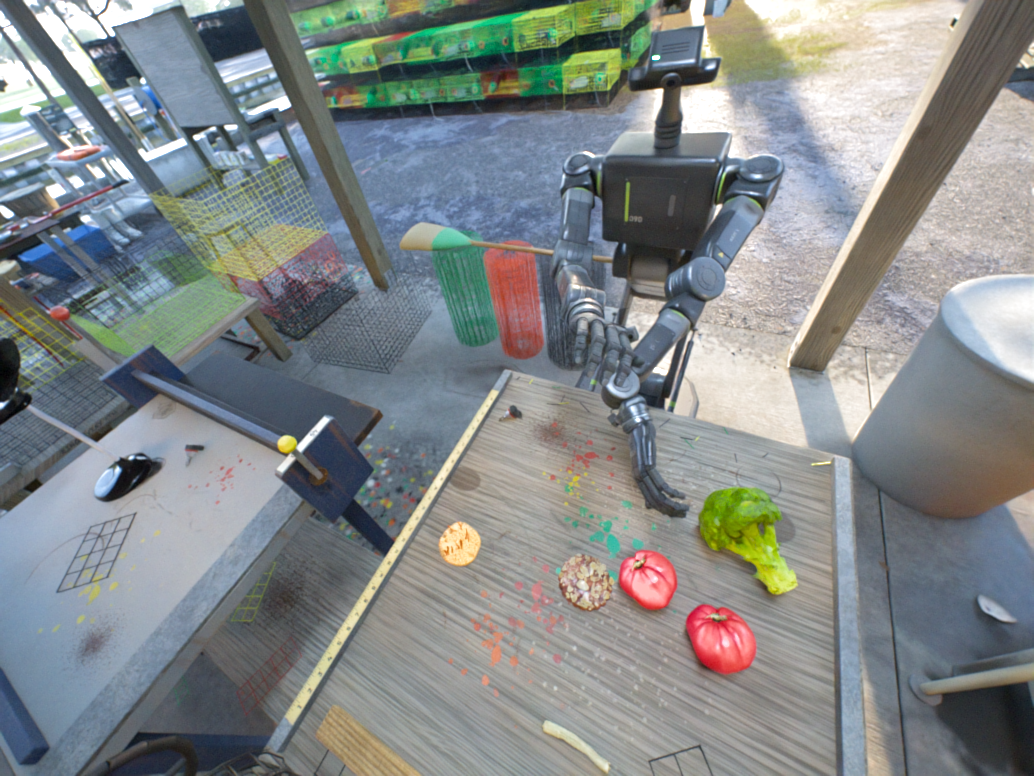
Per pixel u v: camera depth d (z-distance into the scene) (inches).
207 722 53.76
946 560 52.14
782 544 28.59
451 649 27.64
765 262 99.89
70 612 31.71
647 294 63.68
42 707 27.35
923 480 52.81
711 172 36.10
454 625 28.61
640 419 29.07
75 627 30.81
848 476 30.17
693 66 31.01
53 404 79.48
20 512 39.83
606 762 22.28
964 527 54.30
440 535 33.33
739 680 24.03
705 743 22.47
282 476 31.01
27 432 74.74
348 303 119.94
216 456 40.50
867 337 78.78
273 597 54.22
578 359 20.89
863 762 20.45
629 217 42.98
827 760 21.27
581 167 42.48
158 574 32.67
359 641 28.94
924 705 43.65
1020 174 106.93
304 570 56.08
